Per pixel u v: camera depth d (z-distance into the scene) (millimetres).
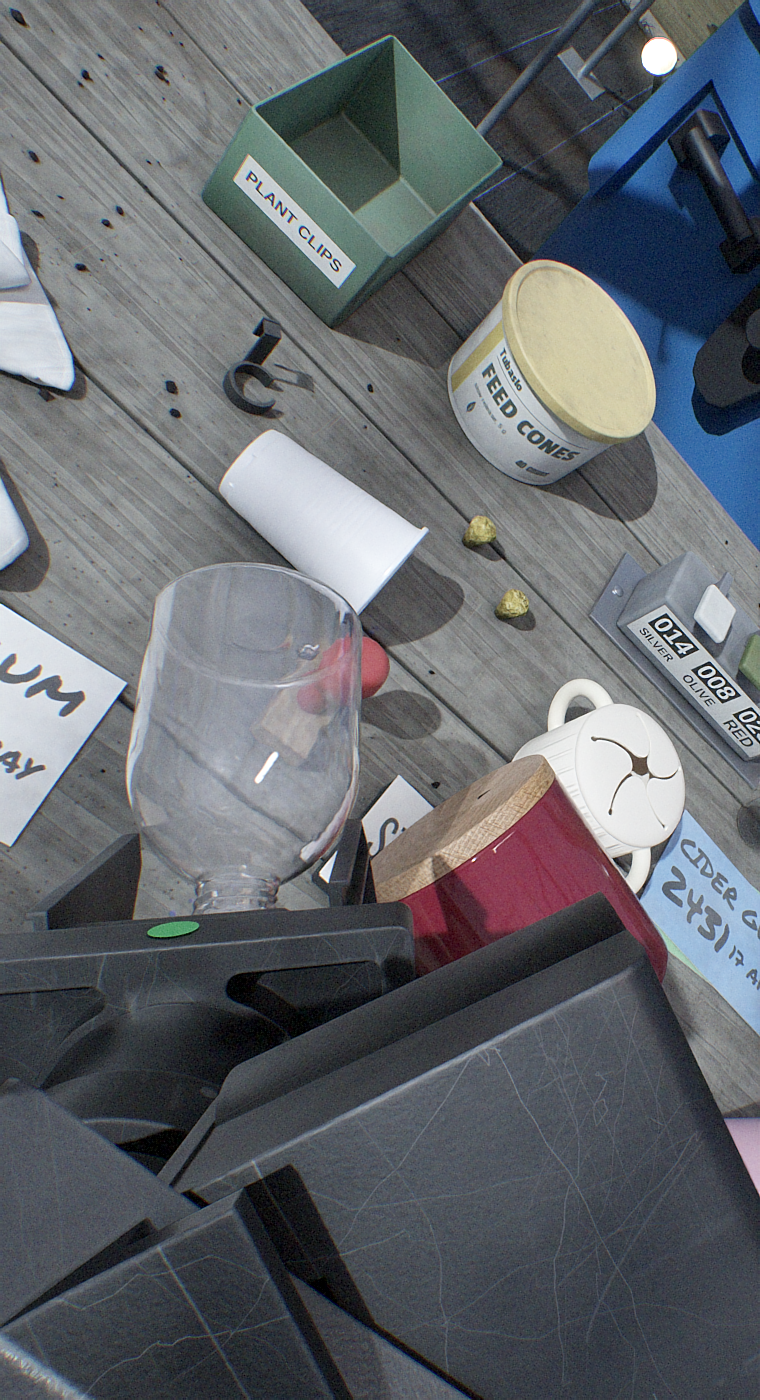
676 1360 106
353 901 250
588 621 679
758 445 1077
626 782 534
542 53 1919
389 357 624
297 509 485
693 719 721
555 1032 106
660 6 2940
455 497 626
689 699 717
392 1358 98
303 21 664
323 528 487
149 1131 147
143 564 469
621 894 457
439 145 652
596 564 704
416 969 445
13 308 453
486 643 606
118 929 205
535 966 126
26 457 445
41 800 406
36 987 189
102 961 191
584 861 442
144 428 494
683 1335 106
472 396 631
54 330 468
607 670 677
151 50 565
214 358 532
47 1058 203
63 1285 84
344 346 600
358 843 303
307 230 549
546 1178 105
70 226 494
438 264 684
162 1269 84
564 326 624
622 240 1094
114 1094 153
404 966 205
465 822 430
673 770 569
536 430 621
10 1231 86
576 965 119
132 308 506
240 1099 122
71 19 534
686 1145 108
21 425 447
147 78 557
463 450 644
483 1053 104
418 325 651
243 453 480
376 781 521
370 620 550
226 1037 187
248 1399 84
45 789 408
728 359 1025
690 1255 107
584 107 2496
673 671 701
